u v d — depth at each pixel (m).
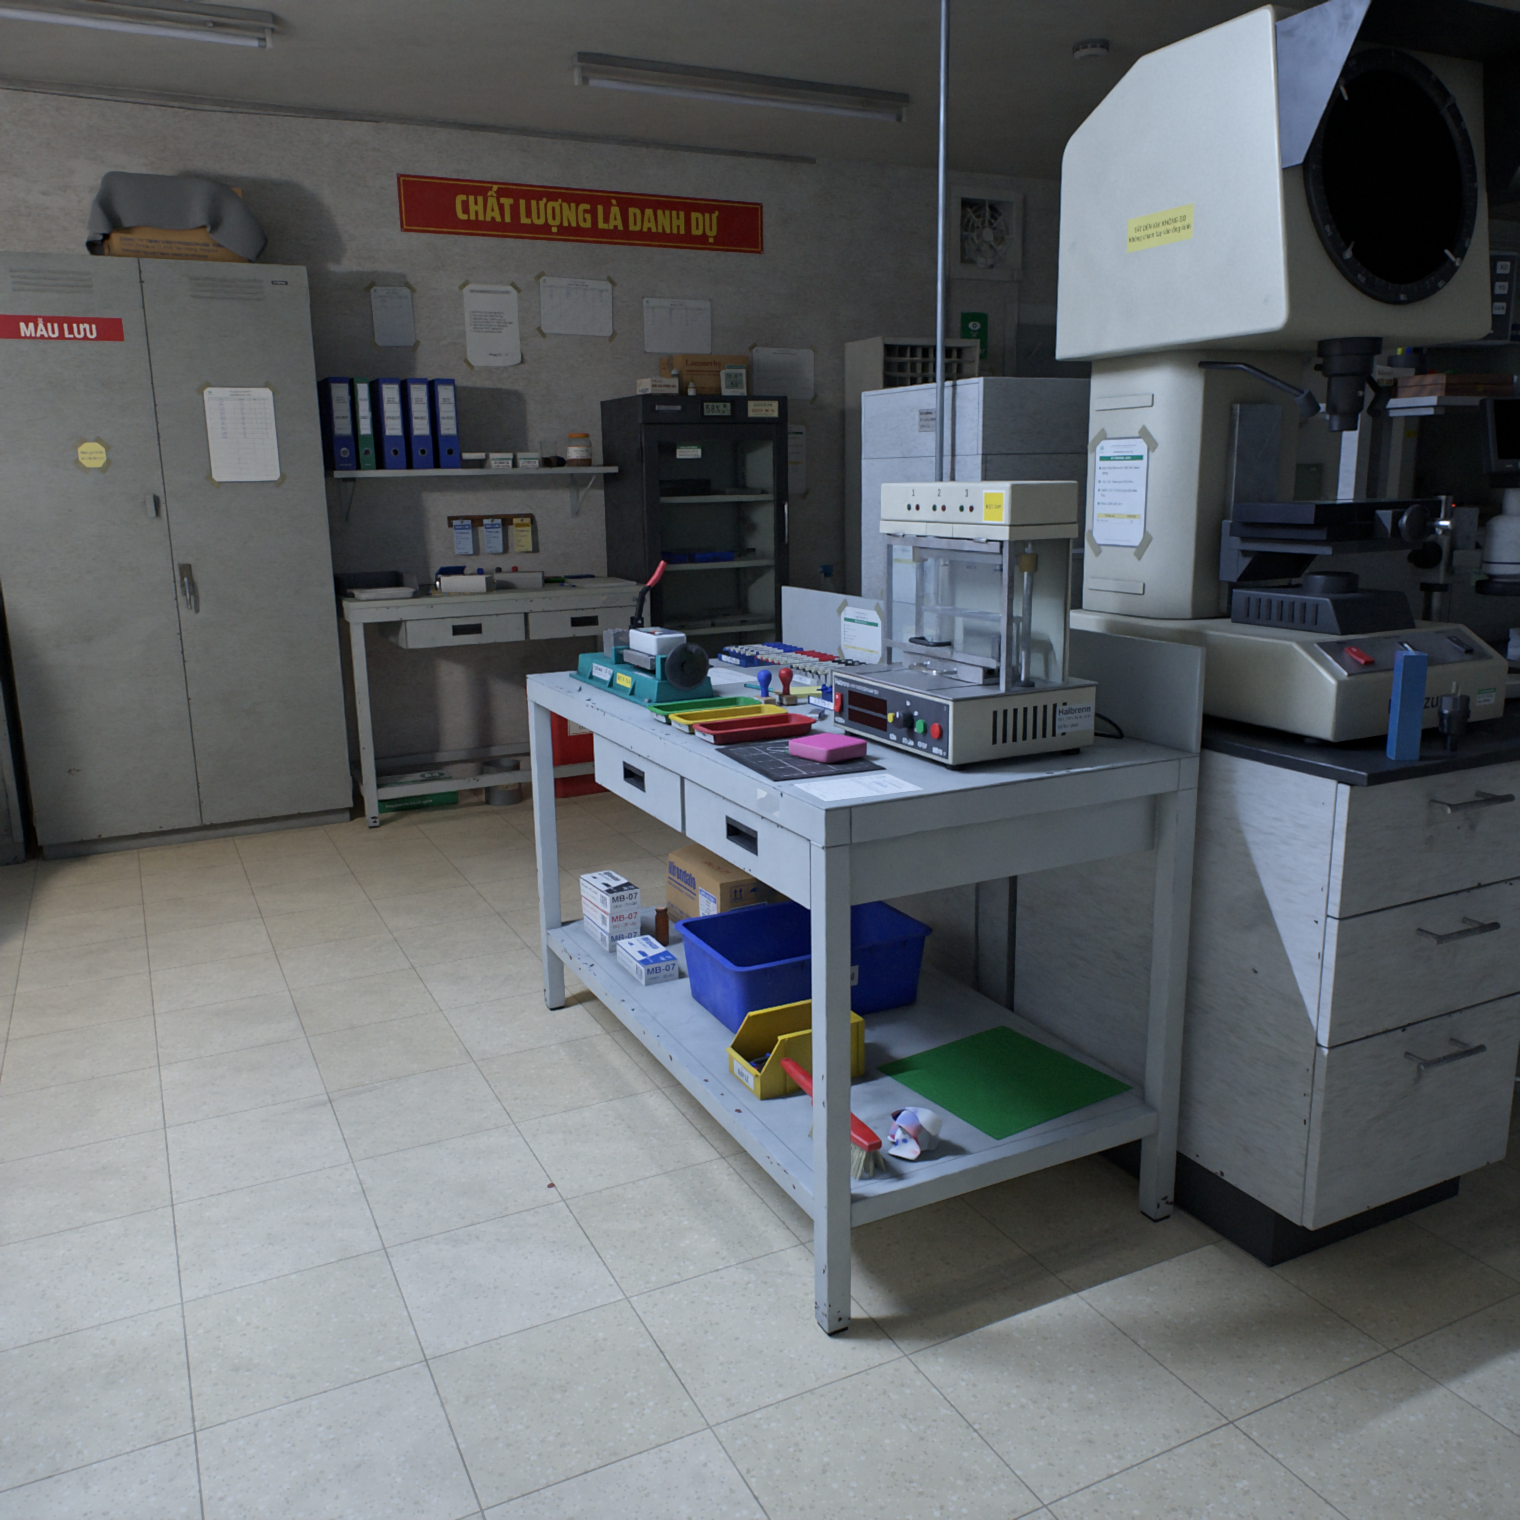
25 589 4.033
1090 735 1.932
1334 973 1.798
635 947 2.678
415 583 4.673
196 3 3.538
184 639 4.260
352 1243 2.078
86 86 4.225
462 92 4.410
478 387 4.968
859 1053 2.174
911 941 2.425
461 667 5.141
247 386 4.204
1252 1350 1.786
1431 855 1.844
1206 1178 2.068
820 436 5.653
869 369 5.430
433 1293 1.946
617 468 4.947
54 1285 1.983
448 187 4.783
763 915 2.588
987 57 4.144
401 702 5.062
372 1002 3.035
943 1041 2.311
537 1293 1.941
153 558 4.175
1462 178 1.918
